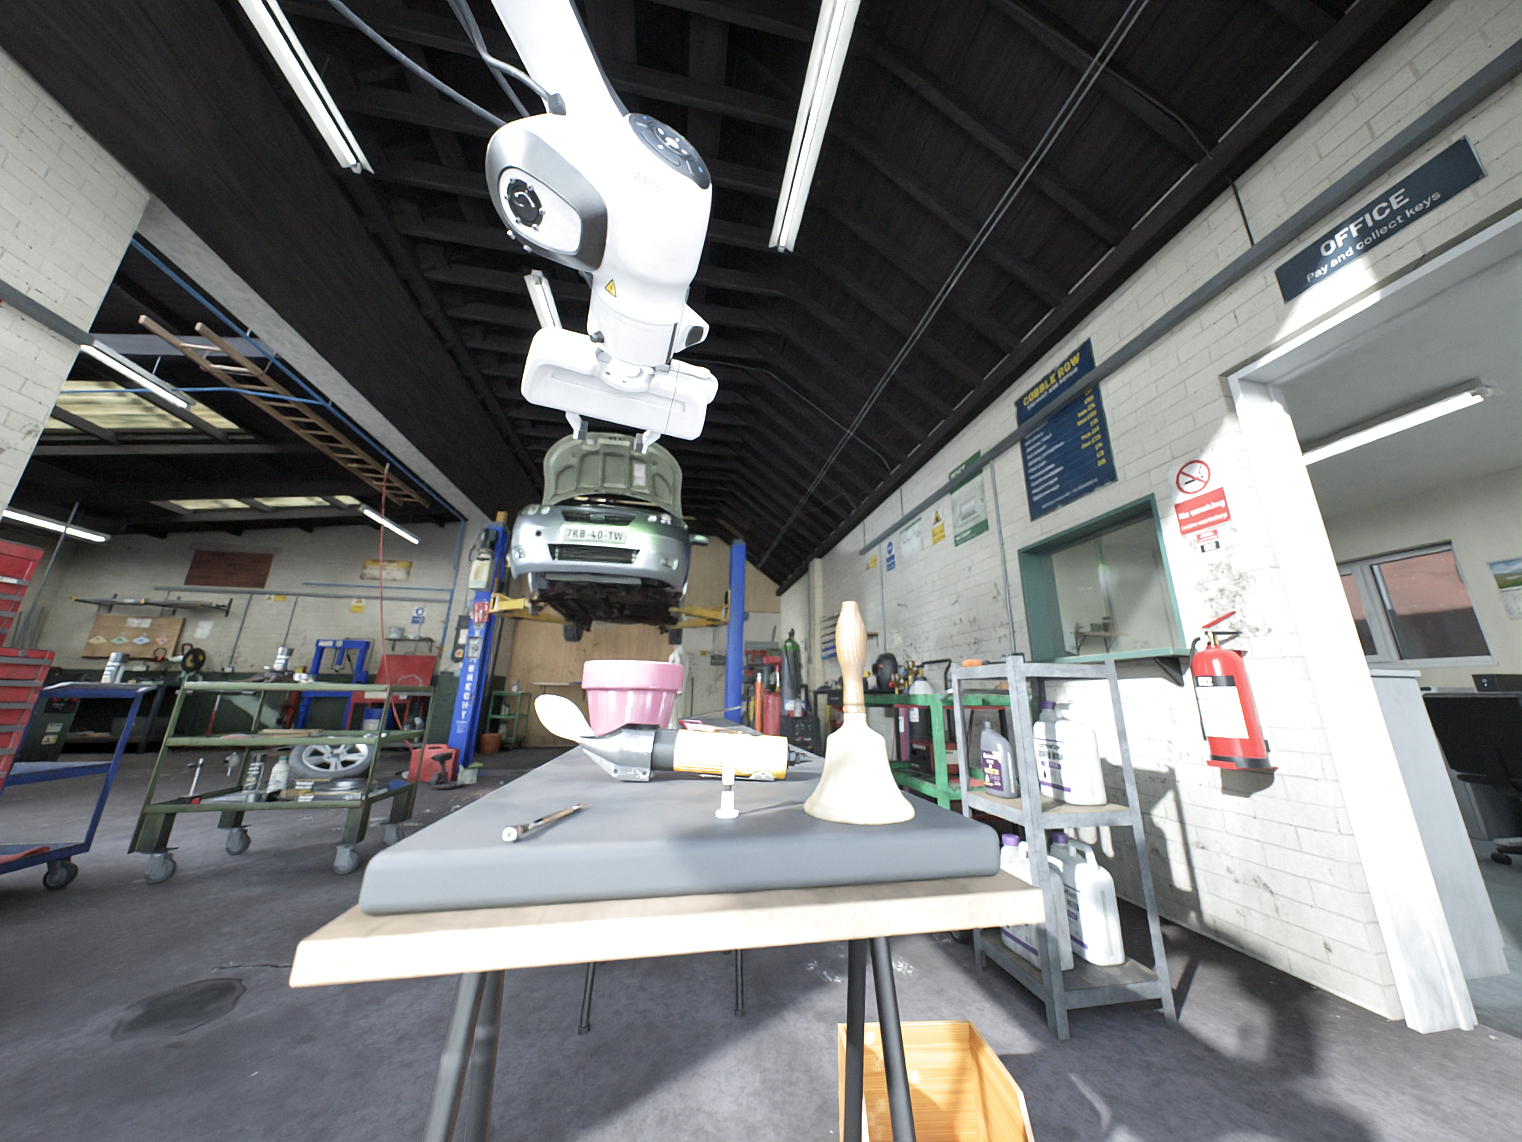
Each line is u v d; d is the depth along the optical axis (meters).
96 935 1.735
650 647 8.989
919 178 2.697
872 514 5.291
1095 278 2.396
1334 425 2.997
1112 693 1.550
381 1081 1.098
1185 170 2.076
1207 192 1.926
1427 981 1.336
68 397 4.896
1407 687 1.822
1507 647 3.486
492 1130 0.977
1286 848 1.602
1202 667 1.731
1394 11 1.417
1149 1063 1.178
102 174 2.322
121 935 1.737
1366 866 1.418
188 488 6.377
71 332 2.203
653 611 6.008
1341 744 1.488
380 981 1.478
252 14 2.097
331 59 2.501
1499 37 1.274
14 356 2.060
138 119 2.301
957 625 3.557
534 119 0.384
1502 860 2.678
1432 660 3.922
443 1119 0.384
